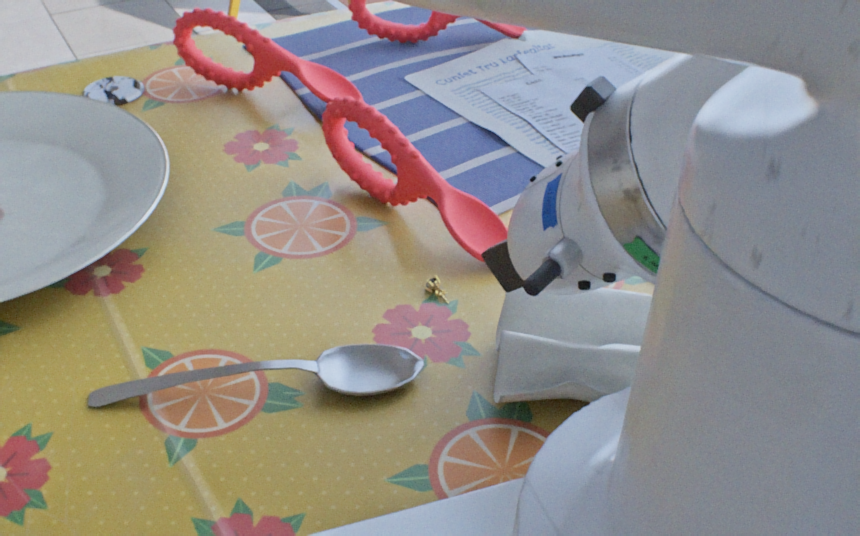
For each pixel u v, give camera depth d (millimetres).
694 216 177
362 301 456
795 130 158
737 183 164
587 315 421
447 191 486
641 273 332
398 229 505
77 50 2452
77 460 368
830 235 151
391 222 510
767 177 159
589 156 328
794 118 161
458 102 623
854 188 146
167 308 445
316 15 736
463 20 737
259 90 629
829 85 148
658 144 302
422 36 692
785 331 163
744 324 169
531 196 365
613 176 318
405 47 691
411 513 341
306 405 399
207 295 454
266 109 607
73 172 527
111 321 436
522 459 380
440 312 452
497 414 400
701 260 176
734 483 186
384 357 420
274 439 383
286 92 628
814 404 166
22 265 457
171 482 362
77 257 446
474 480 370
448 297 461
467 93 634
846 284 152
